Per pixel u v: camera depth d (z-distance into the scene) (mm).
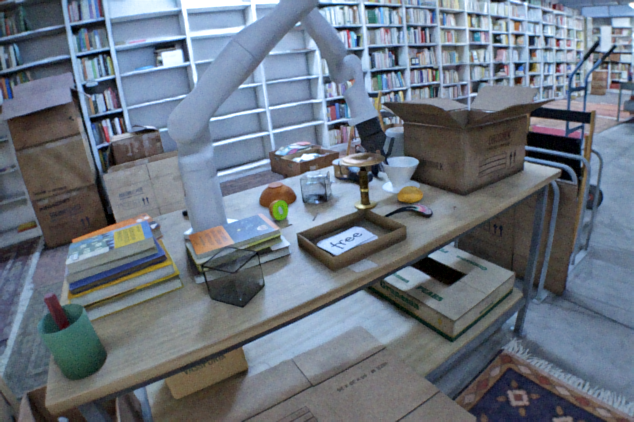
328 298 632
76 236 2863
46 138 2543
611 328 1230
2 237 2918
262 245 761
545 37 7585
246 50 747
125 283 622
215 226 887
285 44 4277
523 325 1334
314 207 1018
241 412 919
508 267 1741
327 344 1166
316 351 1137
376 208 959
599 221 2101
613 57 9109
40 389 988
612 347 1137
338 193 1106
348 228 854
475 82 6441
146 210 2975
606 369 1051
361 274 667
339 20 4285
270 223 800
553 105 7308
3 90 2631
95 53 3085
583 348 1178
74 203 2792
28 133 2448
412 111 965
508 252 1704
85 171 2777
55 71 3014
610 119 5383
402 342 1149
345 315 1327
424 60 5270
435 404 881
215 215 881
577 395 989
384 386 968
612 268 1605
